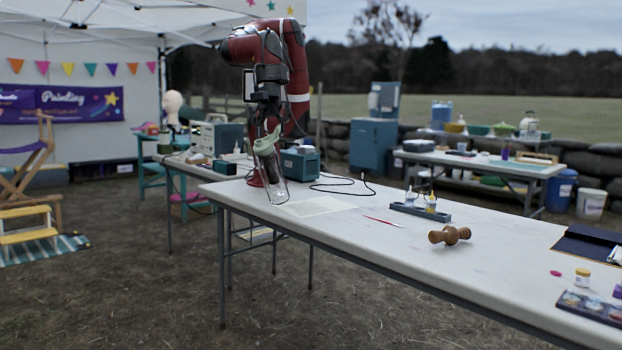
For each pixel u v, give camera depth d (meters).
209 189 1.774
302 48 1.588
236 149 2.622
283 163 2.042
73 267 2.529
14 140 4.588
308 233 1.315
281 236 2.020
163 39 5.634
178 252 2.846
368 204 1.615
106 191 4.478
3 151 2.882
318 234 1.280
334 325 2.003
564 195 4.213
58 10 4.570
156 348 1.762
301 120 1.683
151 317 2.006
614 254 1.128
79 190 4.473
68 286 2.281
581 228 1.307
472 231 1.320
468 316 2.129
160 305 2.124
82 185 4.712
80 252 2.769
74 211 3.695
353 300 2.262
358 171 6.162
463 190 5.220
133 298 2.183
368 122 5.834
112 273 2.472
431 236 1.138
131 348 1.753
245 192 1.737
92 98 5.068
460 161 2.948
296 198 1.667
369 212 1.501
